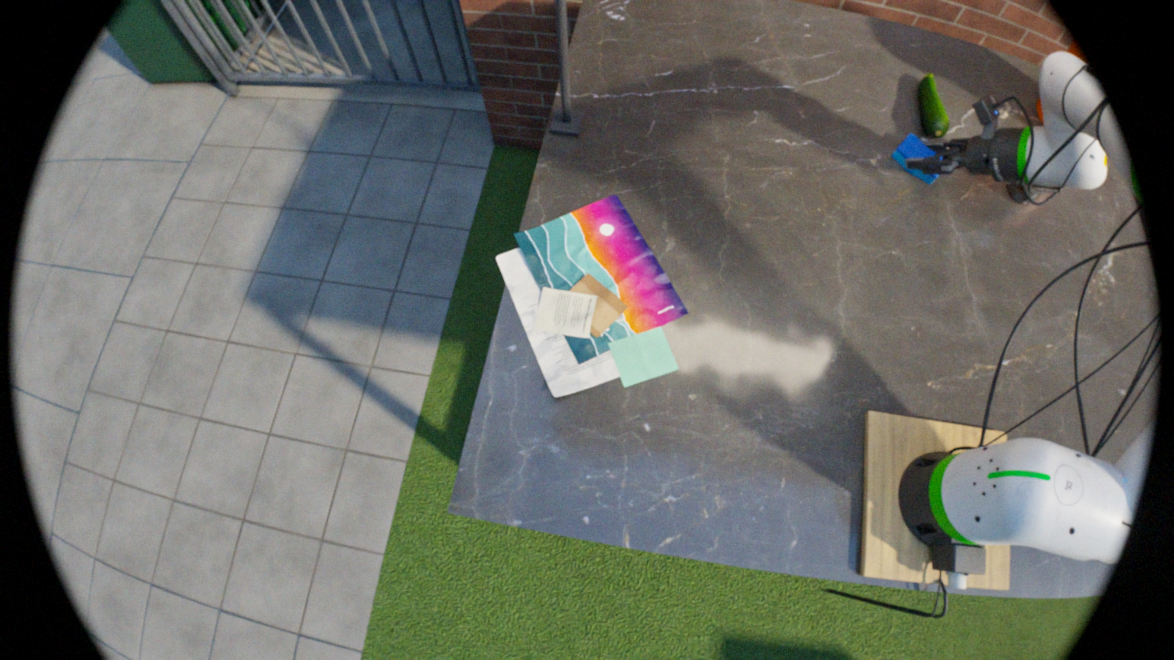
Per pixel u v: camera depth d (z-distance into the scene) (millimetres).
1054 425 790
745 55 1081
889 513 735
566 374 830
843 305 870
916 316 863
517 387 824
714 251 909
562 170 972
